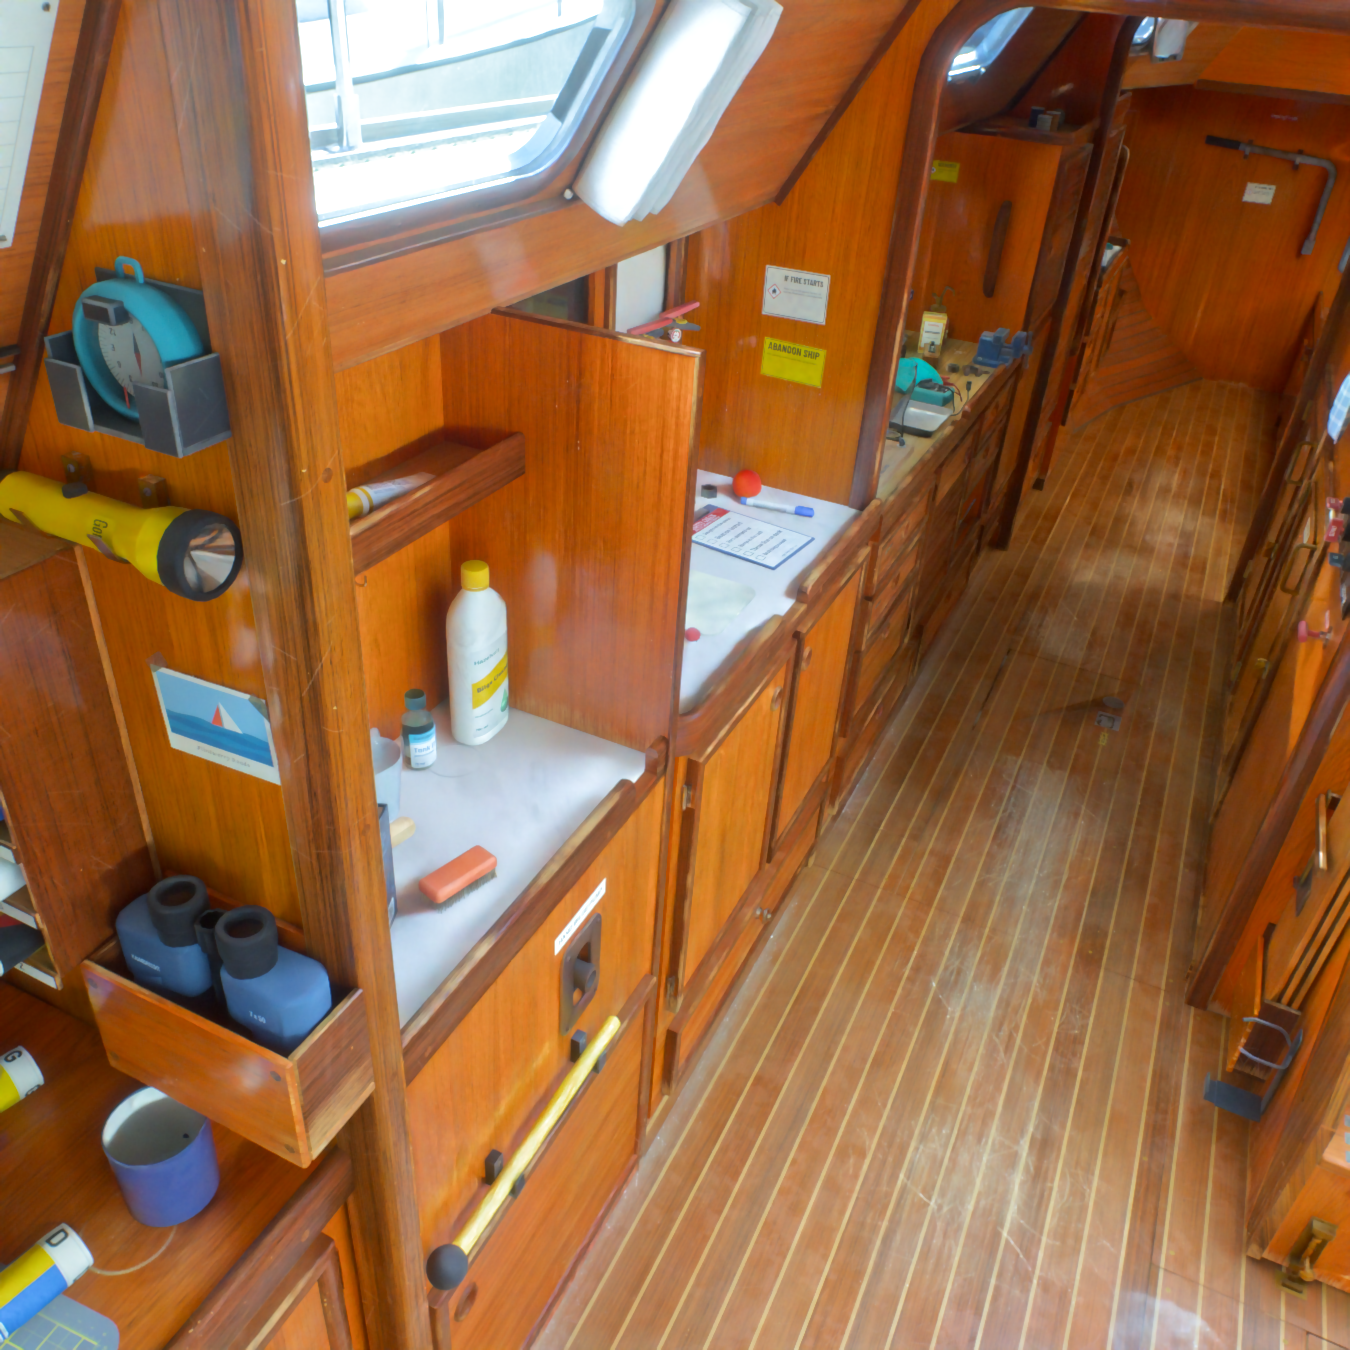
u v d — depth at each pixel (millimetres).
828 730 2323
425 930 1220
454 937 1214
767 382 2133
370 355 1120
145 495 708
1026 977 2405
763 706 1806
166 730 841
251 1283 922
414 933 1215
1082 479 4780
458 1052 1157
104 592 794
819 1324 1769
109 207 626
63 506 699
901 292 1942
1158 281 5981
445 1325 1287
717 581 1878
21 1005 1151
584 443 1320
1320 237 5587
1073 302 4006
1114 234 5892
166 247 622
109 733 844
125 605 791
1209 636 3711
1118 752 3124
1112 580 4004
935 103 1784
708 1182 1958
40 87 576
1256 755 2438
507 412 1346
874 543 2257
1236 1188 2018
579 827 1317
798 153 1874
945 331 3239
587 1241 1740
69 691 800
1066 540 4258
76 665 799
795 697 1954
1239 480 4894
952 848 2738
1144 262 5967
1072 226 3494
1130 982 2413
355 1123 980
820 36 1521
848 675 2313
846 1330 1764
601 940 1459
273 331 605
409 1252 1089
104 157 611
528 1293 1560
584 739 1527
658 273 2073
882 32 1747
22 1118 1045
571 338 1263
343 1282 1076
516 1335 1565
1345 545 2135
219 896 906
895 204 1882
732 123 1492
